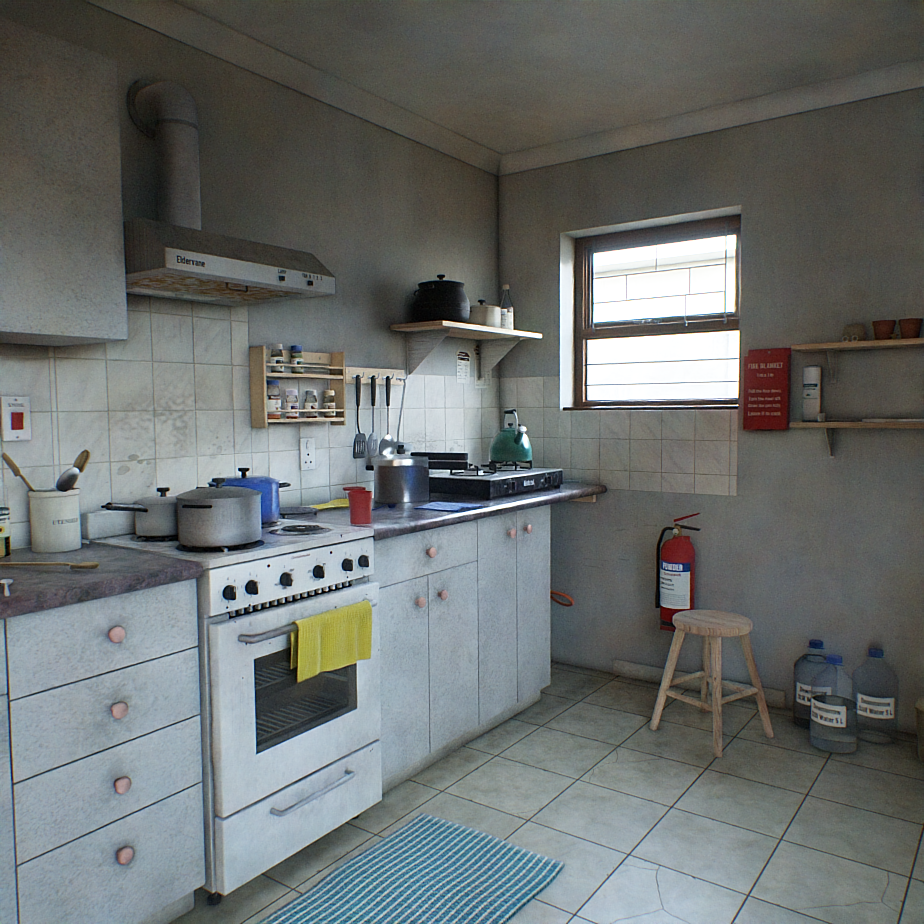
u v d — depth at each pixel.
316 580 2.245
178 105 2.336
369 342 3.292
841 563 3.211
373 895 2.086
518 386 4.035
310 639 2.114
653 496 3.654
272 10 2.491
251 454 2.815
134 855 1.853
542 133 3.625
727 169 3.375
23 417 2.166
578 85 3.089
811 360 3.229
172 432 2.554
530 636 3.296
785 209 3.252
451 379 3.762
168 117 2.333
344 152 3.139
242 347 2.768
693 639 3.586
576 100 3.240
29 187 1.858
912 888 2.114
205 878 2.037
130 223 2.053
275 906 2.058
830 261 3.167
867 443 3.129
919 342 2.851
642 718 3.270
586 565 3.874
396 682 2.603
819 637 3.276
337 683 2.460
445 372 3.722
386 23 2.580
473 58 2.843
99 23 2.317
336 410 3.031
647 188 3.582
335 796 2.308
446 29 2.624
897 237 3.028
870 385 3.111
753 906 2.041
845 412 3.168
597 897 2.083
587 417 3.823
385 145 3.332
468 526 2.906
